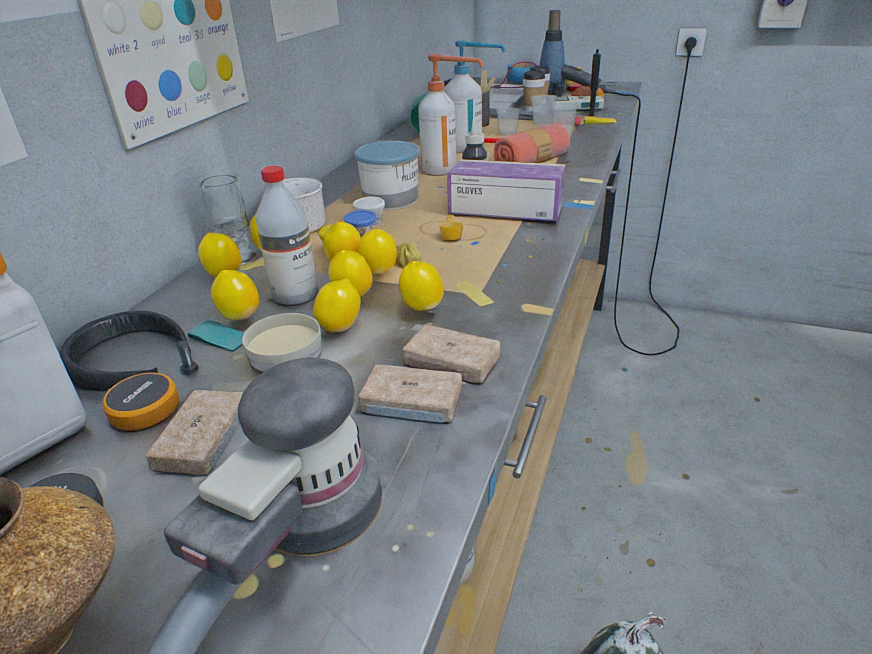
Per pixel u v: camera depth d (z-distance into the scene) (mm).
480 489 612
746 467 1815
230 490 480
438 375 729
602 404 2078
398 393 703
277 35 1185
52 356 648
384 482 625
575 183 1323
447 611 532
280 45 1200
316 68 1331
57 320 832
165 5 912
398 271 1011
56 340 835
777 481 1766
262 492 478
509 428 687
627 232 2491
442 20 1971
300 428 493
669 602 1466
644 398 2096
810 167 2145
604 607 1462
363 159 1185
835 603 1448
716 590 1487
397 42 1686
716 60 2075
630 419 2010
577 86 2042
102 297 895
